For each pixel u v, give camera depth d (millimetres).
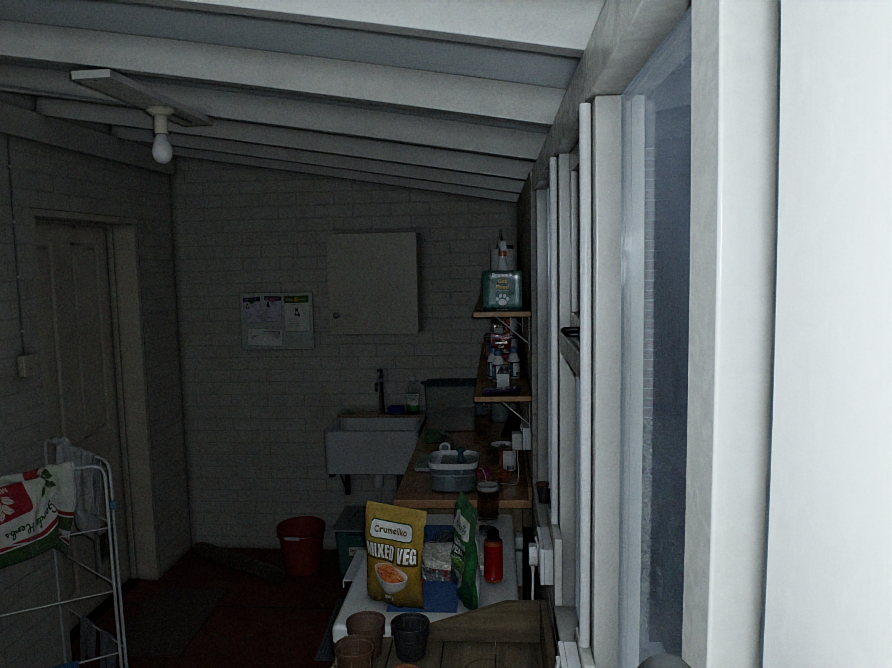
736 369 471
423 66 1617
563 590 1687
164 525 4082
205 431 4365
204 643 3313
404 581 1871
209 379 4329
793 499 281
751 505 480
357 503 4345
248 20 1440
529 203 2602
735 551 484
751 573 485
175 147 4142
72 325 3478
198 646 3287
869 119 219
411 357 4227
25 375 2832
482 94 1644
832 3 241
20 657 2800
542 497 2399
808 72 262
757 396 472
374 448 3825
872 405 220
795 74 273
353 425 4150
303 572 4017
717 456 478
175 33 1626
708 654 494
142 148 3803
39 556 2942
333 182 4151
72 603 3428
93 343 3668
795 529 279
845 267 237
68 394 3436
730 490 480
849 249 234
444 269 4159
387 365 4242
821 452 256
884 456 214
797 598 277
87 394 3606
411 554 1859
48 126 2982
